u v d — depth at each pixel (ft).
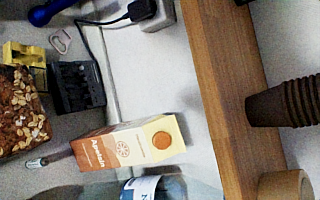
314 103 1.185
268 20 1.723
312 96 1.188
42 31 2.088
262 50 1.754
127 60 2.281
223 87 1.221
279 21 1.693
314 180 1.664
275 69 1.725
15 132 1.358
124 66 2.301
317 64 1.610
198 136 2.017
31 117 1.448
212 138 1.195
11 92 1.403
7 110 1.360
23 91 1.458
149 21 1.967
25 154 1.812
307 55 1.632
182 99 2.058
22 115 1.415
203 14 1.206
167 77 2.106
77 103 2.130
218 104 1.170
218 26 1.311
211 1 1.303
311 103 1.197
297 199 1.160
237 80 1.366
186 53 2.013
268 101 1.299
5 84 1.389
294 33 1.657
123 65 2.306
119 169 2.345
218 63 1.230
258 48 1.748
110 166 1.941
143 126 1.733
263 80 1.697
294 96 1.234
